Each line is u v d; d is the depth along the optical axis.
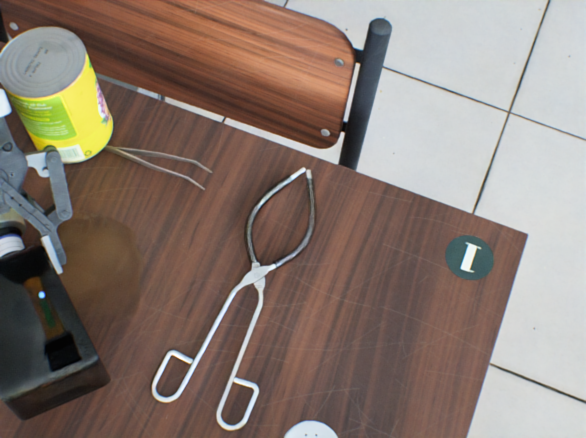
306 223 0.792
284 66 0.854
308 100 0.879
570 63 1.811
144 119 0.833
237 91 0.906
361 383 0.730
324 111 0.883
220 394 0.721
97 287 0.757
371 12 1.848
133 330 0.741
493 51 1.817
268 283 0.765
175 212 0.791
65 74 0.726
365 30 1.827
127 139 0.823
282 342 0.742
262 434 0.708
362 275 0.772
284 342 0.742
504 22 1.851
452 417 0.720
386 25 0.778
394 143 1.709
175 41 0.880
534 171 1.695
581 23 1.859
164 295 0.756
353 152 0.910
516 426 1.476
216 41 0.860
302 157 0.822
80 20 0.906
